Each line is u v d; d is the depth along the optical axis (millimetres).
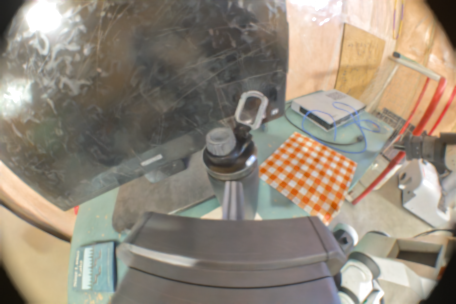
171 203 321
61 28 77
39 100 109
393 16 518
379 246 231
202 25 175
